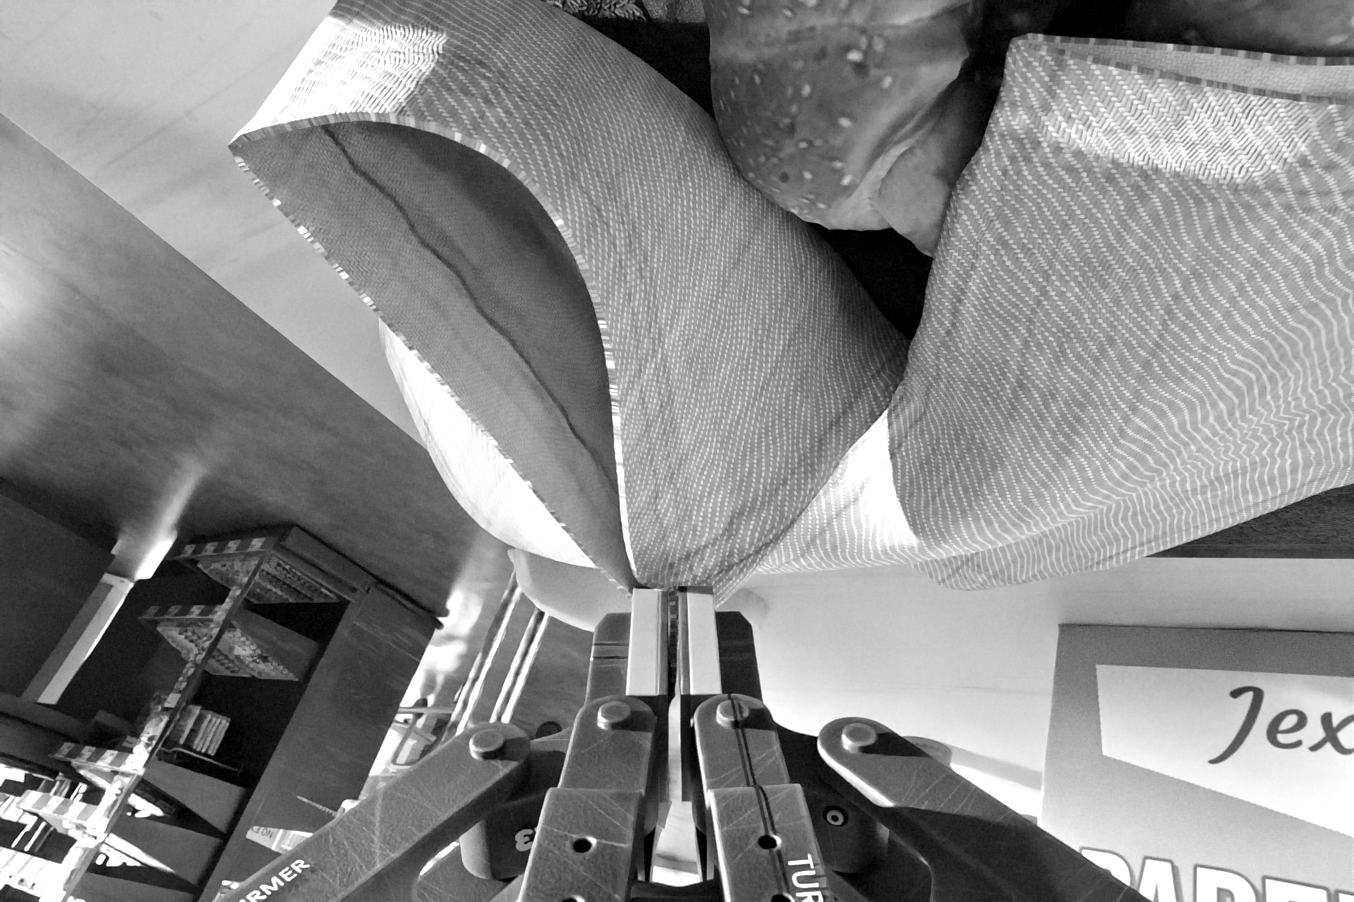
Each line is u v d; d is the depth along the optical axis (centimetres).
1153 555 28.3
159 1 21.8
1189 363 16.4
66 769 333.0
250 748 304.8
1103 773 30.8
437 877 14.3
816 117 14.5
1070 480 18.5
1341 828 26.9
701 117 17.5
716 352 17.7
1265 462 22.9
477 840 13.9
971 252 16.1
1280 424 20.5
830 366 20.1
